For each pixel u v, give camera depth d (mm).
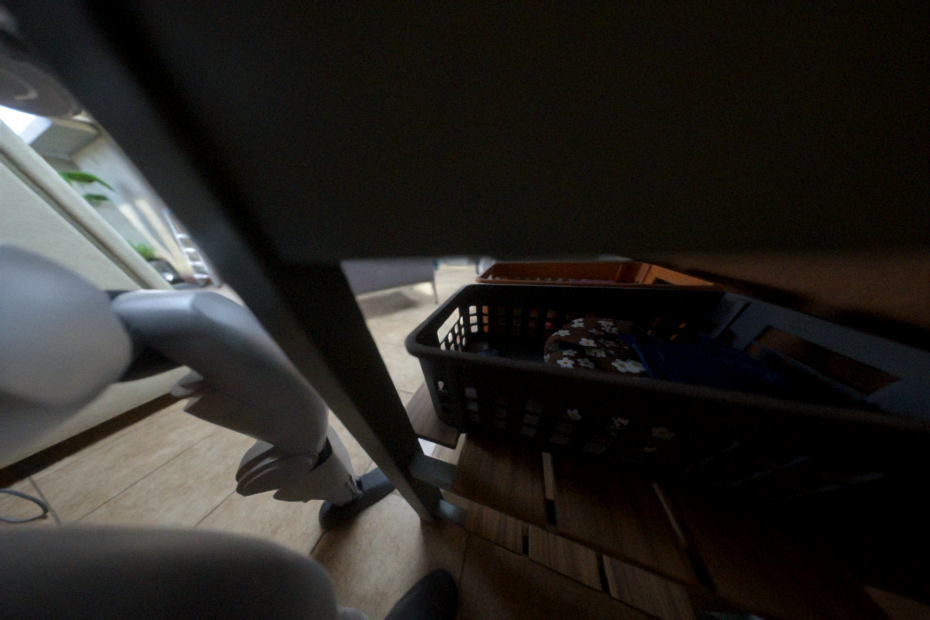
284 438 256
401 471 234
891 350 156
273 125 58
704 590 159
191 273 3460
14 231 492
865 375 226
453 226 58
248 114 59
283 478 271
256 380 201
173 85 61
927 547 155
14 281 84
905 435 96
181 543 76
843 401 175
